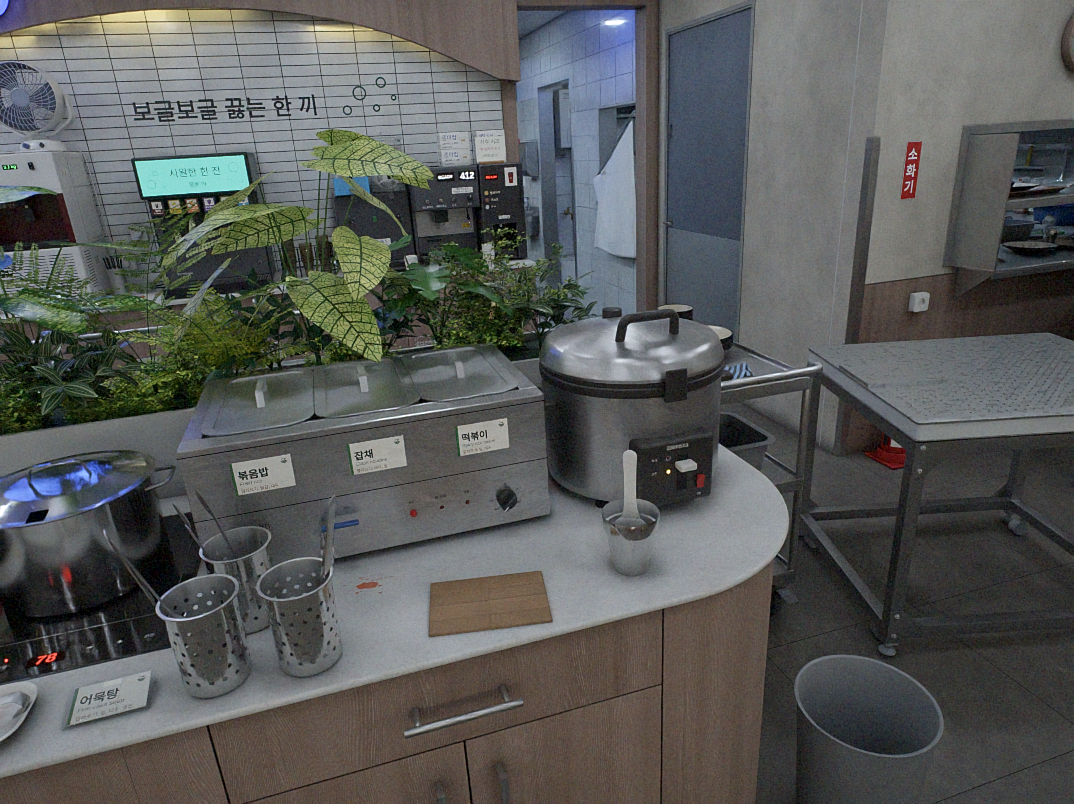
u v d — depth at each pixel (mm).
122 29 3662
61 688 927
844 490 3132
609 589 1064
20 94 3399
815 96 3225
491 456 1187
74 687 927
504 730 1039
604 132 5648
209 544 1013
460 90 4252
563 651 1023
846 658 1622
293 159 4100
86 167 3809
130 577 1119
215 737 896
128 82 3743
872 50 2869
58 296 1304
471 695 998
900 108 2929
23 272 3434
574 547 1179
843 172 3130
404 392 1227
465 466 1179
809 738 1481
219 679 886
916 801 1463
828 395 3459
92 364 1443
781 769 1783
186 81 3820
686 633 1086
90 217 3730
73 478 1123
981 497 2786
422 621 1016
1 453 1322
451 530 1210
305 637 896
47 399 1280
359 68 4051
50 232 3556
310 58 3961
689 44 4189
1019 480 2723
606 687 1072
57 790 854
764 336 3898
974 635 2206
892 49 2830
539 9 4341
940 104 2981
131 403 1408
